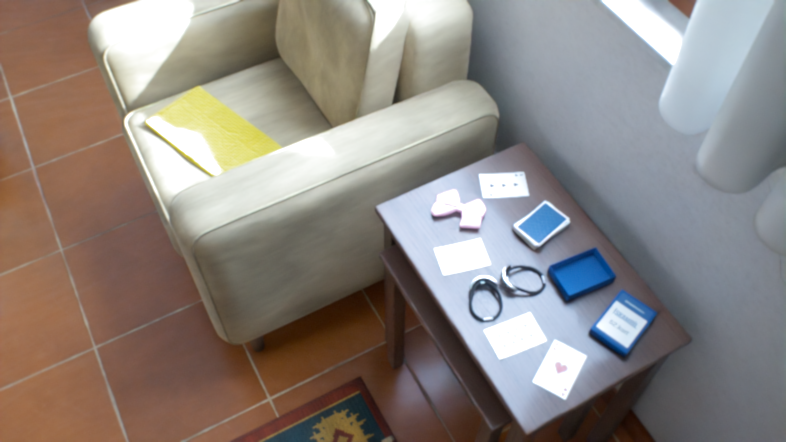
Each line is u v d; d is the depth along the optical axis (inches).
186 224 51.47
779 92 30.09
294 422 67.00
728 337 48.58
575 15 49.54
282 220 53.61
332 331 72.49
